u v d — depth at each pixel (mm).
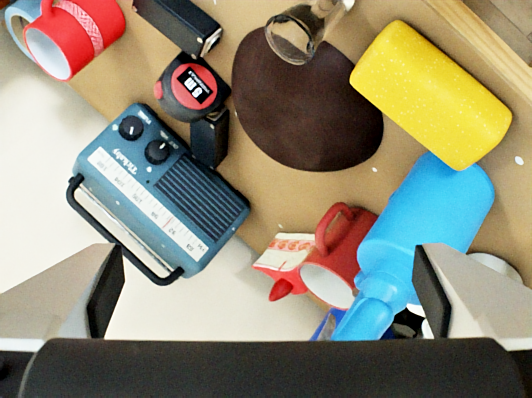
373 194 697
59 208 916
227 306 958
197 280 955
